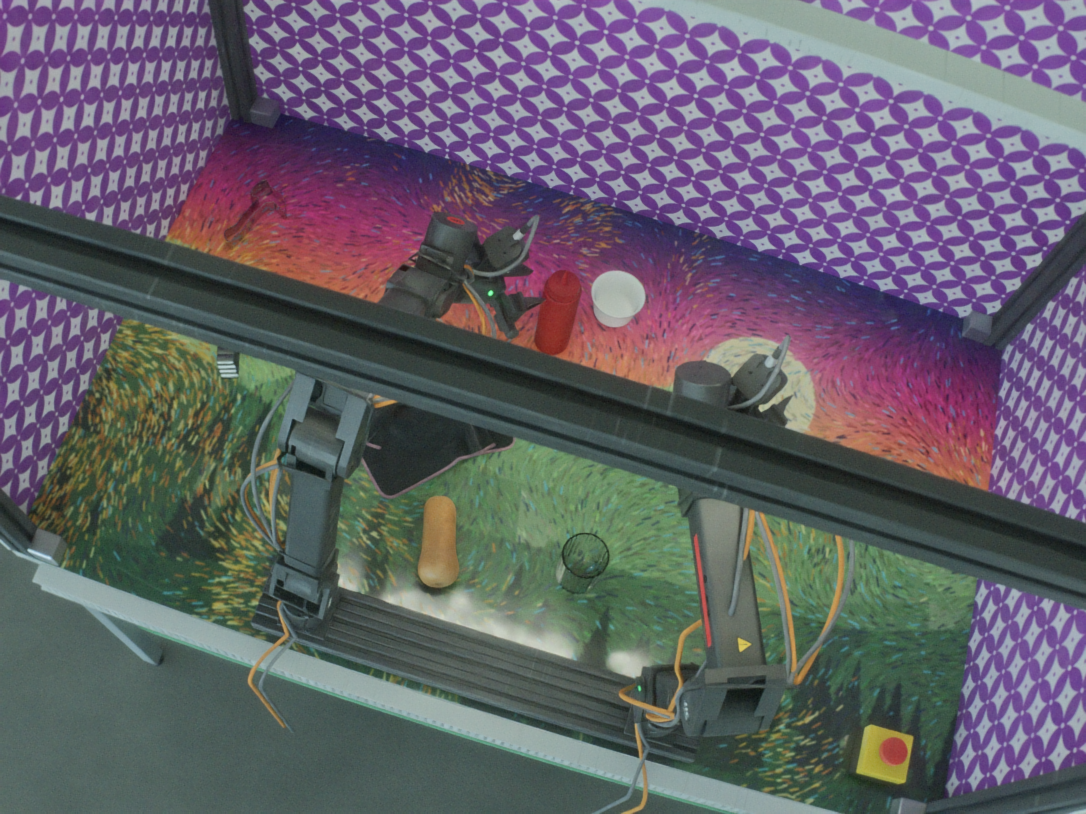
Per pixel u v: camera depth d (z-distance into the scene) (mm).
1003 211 1582
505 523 1615
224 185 1807
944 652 1597
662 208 1830
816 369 1774
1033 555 613
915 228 1681
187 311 627
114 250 638
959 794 1458
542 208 1848
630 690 1502
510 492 1635
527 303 1506
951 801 1390
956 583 1645
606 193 1837
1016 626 1458
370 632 1499
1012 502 626
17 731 2175
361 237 1790
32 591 2301
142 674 2257
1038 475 1537
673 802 2262
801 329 1802
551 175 1836
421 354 637
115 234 640
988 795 1289
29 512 1545
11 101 1174
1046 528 621
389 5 1573
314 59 1727
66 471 1577
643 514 1642
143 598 1513
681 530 1637
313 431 1194
